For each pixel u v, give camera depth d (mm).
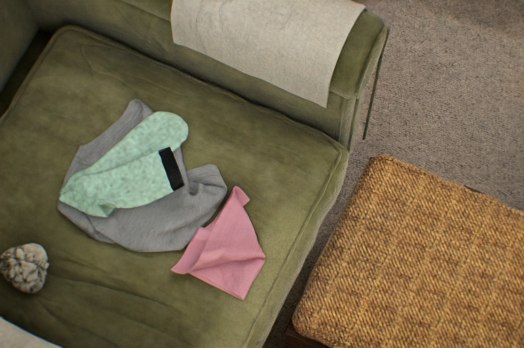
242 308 1708
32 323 1694
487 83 2359
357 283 1831
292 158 1801
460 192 1898
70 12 1905
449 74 2366
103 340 1683
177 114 1823
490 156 2295
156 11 1761
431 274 1837
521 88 2355
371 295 1822
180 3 1717
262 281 1727
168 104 1830
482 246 1855
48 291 1710
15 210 1760
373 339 1797
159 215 1739
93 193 1735
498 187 2270
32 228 1750
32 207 1764
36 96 1841
